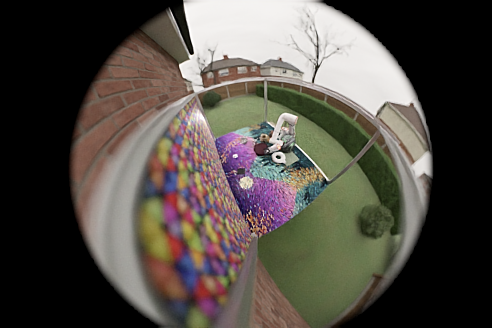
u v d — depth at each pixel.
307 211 1.473
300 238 1.198
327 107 2.258
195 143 0.424
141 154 0.052
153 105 0.218
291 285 0.583
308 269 0.741
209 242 0.159
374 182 1.126
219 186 0.596
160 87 0.237
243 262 0.220
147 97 0.151
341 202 1.374
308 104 3.037
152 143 0.075
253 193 1.046
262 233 0.783
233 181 1.156
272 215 0.882
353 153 1.981
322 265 0.690
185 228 0.118
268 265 0.975
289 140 1.153
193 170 0.289
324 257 0.795
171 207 0.112
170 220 0.094
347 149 2.190
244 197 1.028
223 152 1.469
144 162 0.056
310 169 1.143
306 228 1.285
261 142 1.513
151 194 0.077
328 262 0.679
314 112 2.994
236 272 0.142
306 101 3.064
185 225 0.123
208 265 0.096
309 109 3.162
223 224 0.315
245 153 1.406
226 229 0.311
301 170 1.151
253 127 1.822
